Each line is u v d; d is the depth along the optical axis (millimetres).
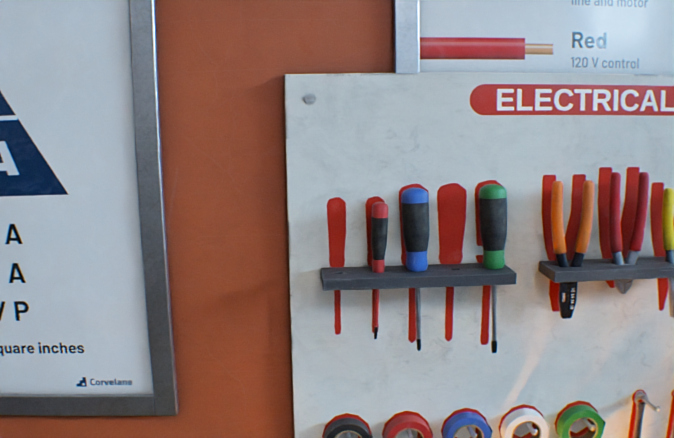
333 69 824
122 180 831
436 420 895
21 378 873
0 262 844
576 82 822
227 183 844
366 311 863
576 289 836
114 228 842
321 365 874
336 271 829
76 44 800
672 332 887
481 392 890
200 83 821
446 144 829
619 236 822
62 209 835
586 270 806
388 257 852
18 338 863
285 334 881
